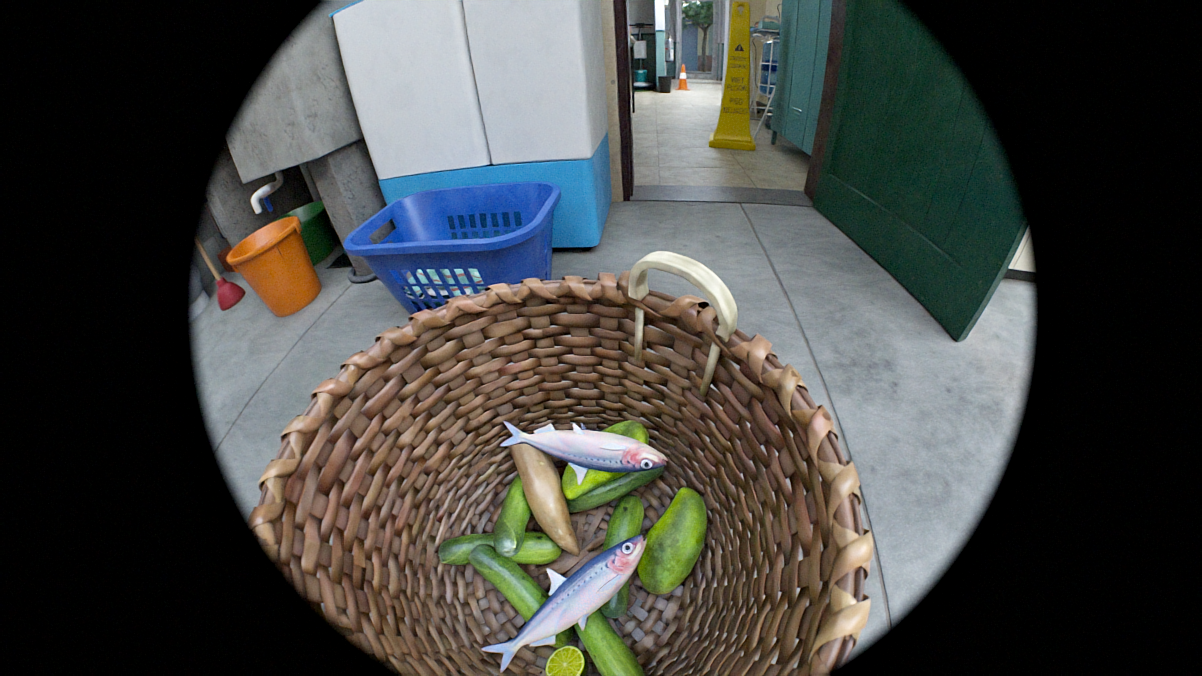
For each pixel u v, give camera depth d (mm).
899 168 816
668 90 5072
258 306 978
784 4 1556
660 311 365
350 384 299
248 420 590
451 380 412
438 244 628
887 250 909
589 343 444
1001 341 653
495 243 622
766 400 302
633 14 5043
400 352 354
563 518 407
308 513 228
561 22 650
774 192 1439
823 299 840
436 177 925
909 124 735
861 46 820
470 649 301
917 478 449
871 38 760
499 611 365
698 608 347
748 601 270
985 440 464
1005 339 655
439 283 739
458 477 453
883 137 851
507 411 488
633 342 423
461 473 458
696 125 2716
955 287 664
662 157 1911
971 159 558
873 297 835
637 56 5231
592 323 426
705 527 396
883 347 692
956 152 601
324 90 704
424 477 402
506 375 458
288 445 230
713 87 6223
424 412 394
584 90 754
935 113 632
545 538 408
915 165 749
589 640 305
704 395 377
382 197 1045
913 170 760
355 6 597
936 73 580
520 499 434
